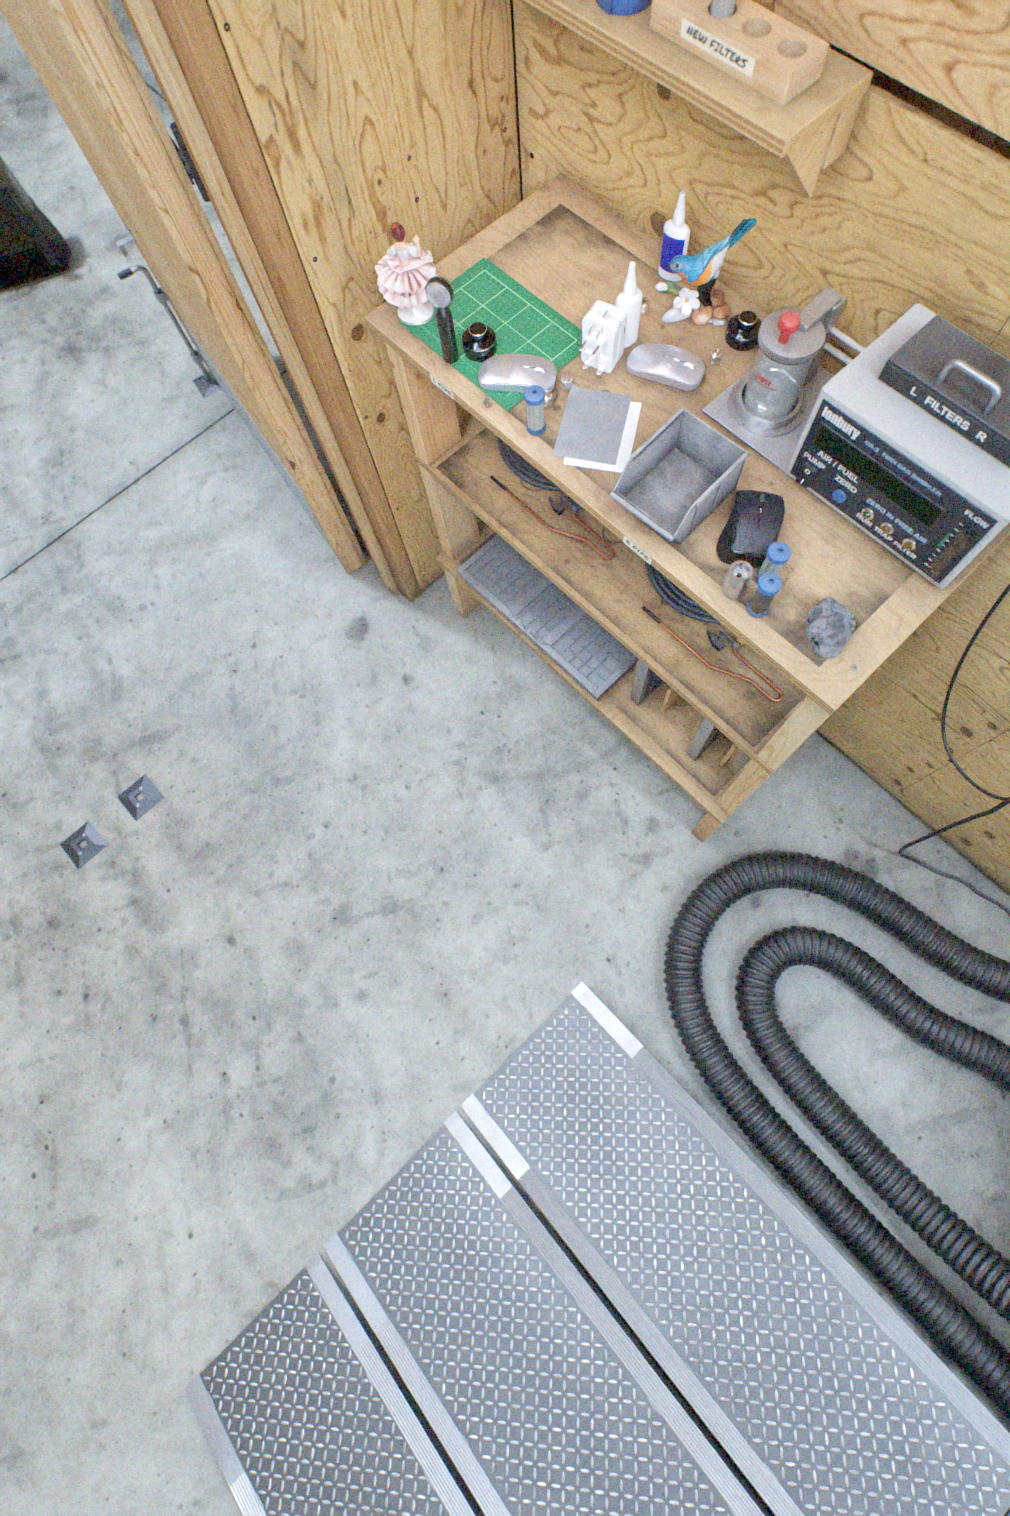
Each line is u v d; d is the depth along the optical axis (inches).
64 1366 60.29
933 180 32.02
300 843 72.87
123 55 36.79
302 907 70.92
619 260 44.92
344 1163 63.95
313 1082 66.07
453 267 45.36
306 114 37.98
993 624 46.78
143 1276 62.01
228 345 52.13
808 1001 66.27
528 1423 54.36
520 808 72.95
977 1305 58.76
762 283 42.06
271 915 70.82
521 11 41.49
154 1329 60.80
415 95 41.34
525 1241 59.42
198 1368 59.83
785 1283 55.13
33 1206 64.02
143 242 66.51
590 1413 53.95
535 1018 66.88
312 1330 59.47
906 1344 52.27
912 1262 57.68
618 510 39.46
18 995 69.59
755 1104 60.94
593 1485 52.18
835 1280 54.70
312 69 36.72
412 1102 65.20
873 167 33.45
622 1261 57.65
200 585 82.48
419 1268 59.98
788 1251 55.96
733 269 42.87
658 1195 59.08
